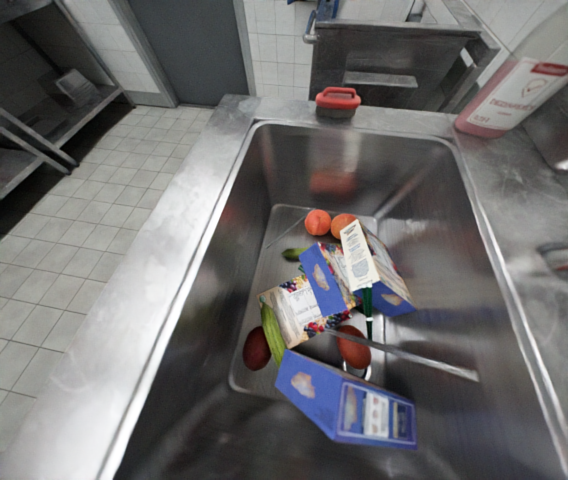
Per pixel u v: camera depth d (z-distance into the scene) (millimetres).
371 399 223
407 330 347
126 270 217
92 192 1387
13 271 1106
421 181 381
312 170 440
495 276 215
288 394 255
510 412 181
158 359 177
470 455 209
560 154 280
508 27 427
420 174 381
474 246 246
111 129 1741
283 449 245
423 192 369
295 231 546
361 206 531
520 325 189
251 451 232
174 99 1854
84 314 995
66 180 1444
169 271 216
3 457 146
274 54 1358
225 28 1337
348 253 381
